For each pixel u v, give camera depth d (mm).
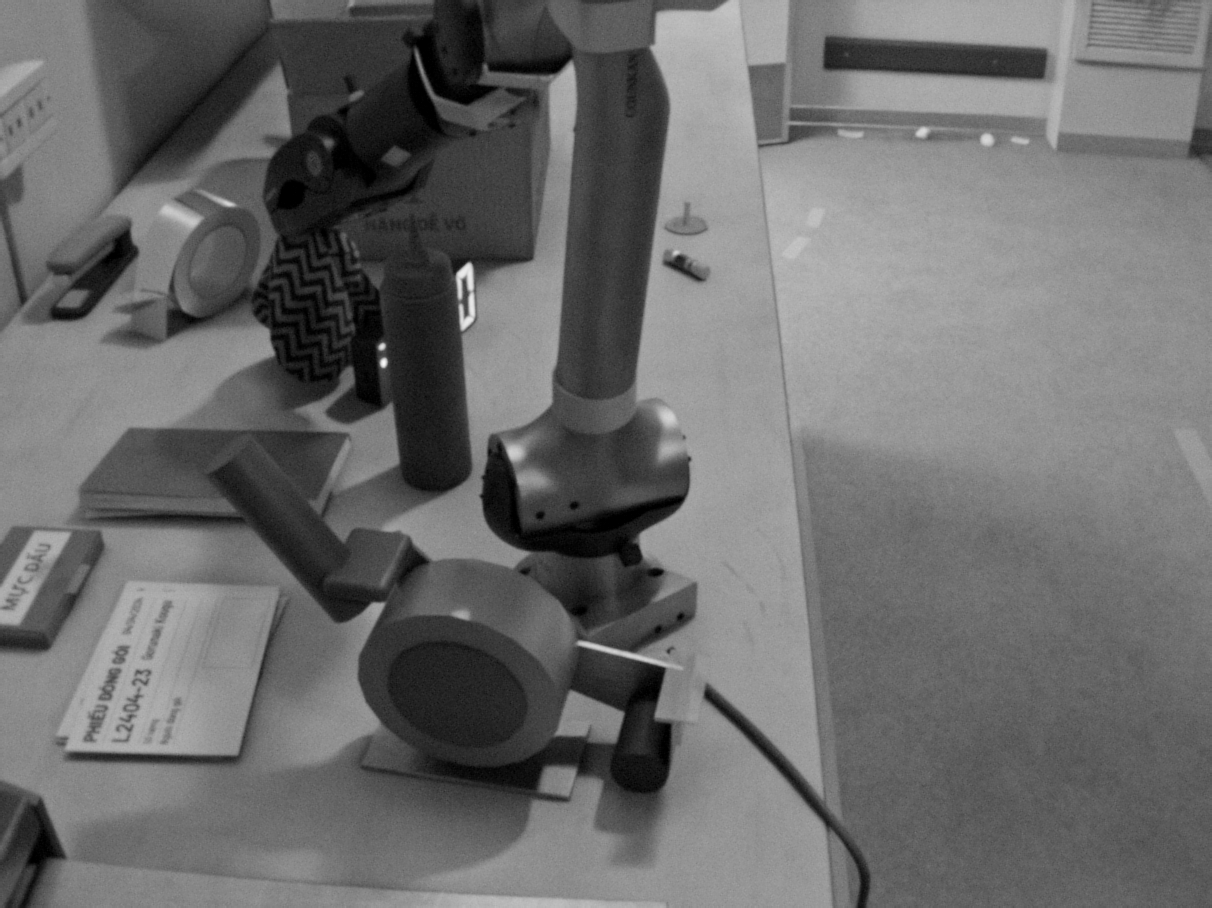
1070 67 3607
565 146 1555
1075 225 3314
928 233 3255
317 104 1216
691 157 1527
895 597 2123
